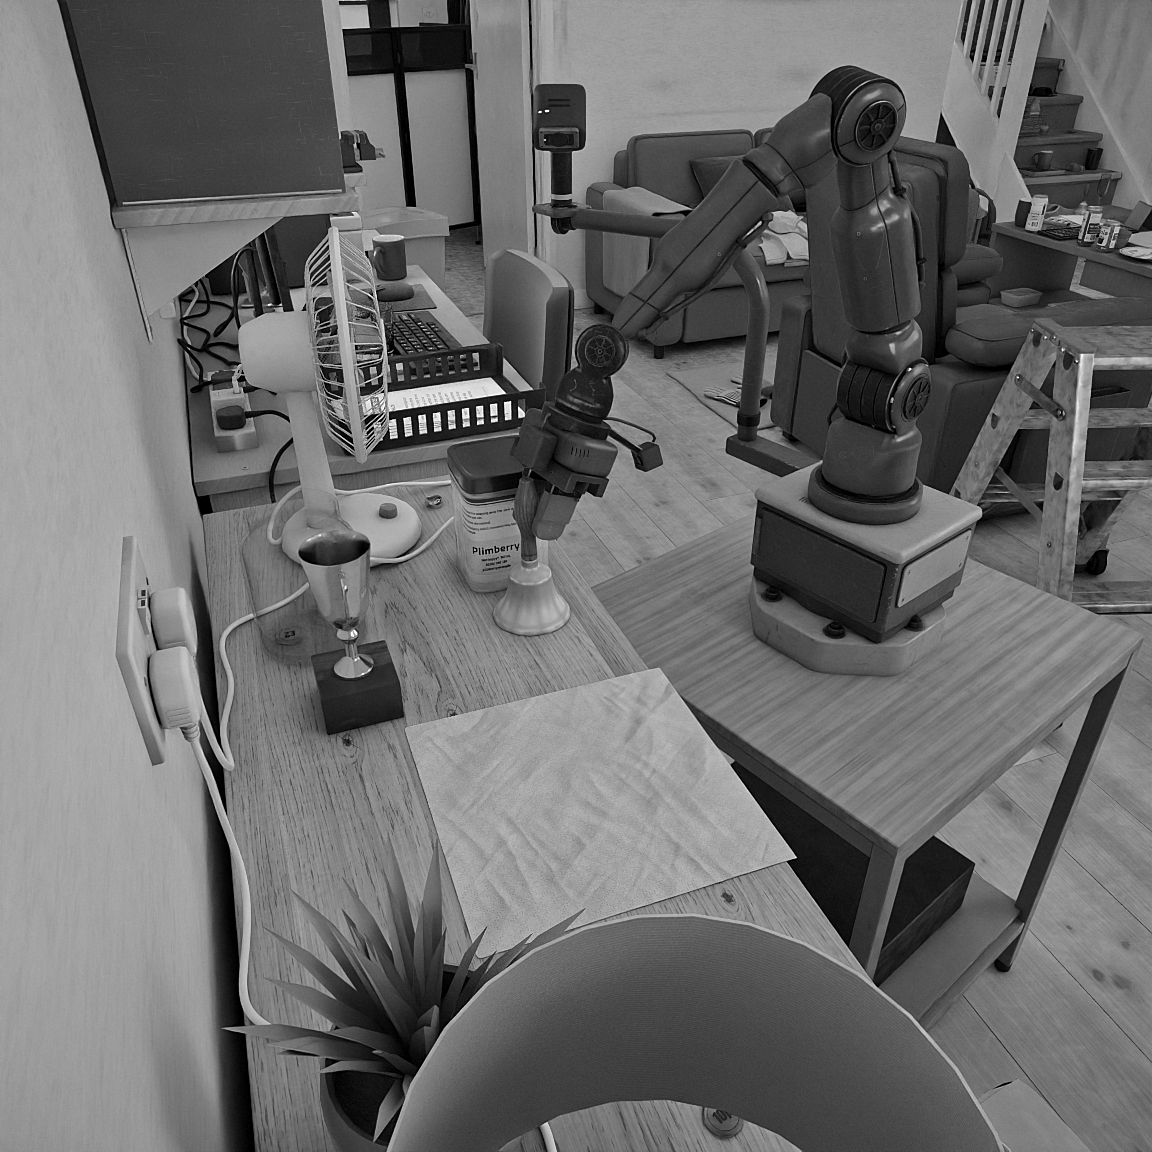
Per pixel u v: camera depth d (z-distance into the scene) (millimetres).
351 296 2217
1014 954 1502
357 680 836
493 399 1517
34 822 327
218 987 663
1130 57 5610
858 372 1012
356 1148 448
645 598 1247
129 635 553
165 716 580
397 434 1484
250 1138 667
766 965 279
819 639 1092
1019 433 2589
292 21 1001
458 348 1715
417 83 5161
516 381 1750
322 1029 601
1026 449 2570
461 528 1023
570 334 1723
